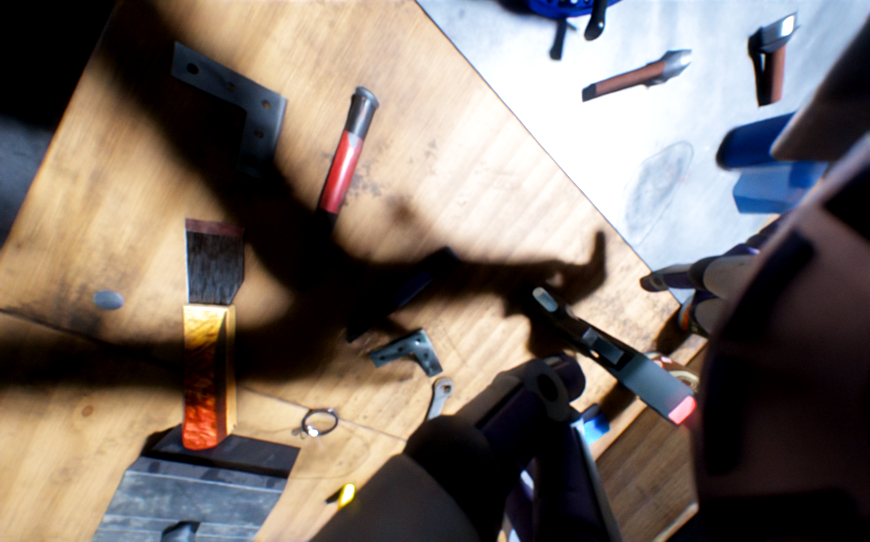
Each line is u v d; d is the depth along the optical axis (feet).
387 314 0.616
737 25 0.626
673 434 0.962
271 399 0.663
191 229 0.493
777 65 0.646
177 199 0.480
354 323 0.646
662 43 0.597
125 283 0.503
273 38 0.440
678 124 0.676
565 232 0.708
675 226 0.789
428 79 0.514
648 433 1.024
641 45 0.587
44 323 0.500
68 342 0.512
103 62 0.402
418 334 0.686
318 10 0.442
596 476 0.184
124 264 0.493
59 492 0.606
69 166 0.431
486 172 0.602
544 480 0.178
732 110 0.702
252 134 0.465
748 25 0.633
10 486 0.575
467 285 0.689
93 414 0.568
